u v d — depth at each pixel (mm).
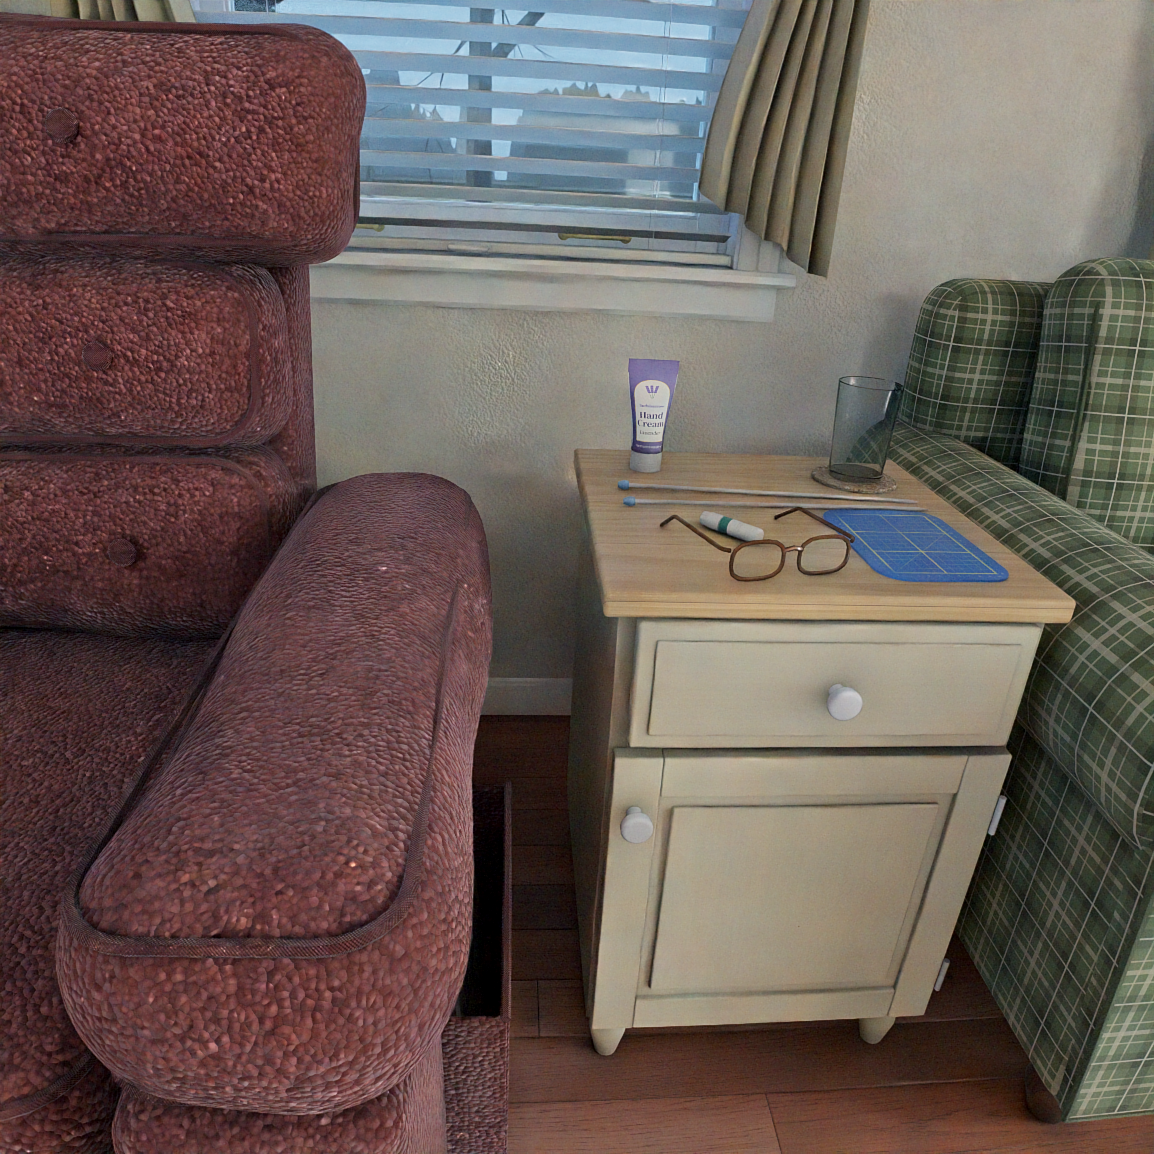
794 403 1431
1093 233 1344
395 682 555
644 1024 923
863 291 1361
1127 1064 800
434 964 413
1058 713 793
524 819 1367
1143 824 691
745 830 817
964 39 1214
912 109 1251
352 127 730
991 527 982
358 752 487
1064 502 1015
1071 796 832
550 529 1495
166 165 685
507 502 1469
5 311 725
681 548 798
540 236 1365
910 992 933
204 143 682
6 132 663
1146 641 732
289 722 510
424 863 439
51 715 739
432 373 1368
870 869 851
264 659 567
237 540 835
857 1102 951
